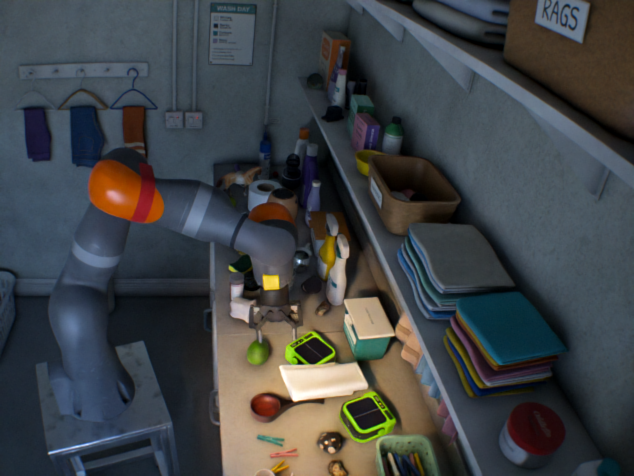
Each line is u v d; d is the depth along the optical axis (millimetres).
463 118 1313
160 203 1132
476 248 1109
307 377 1453
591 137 451
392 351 1693
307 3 2318
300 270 1973
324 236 2031
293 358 1576
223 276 1928
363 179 1555
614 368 772
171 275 3089
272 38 2360
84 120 2389
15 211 2657
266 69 2475
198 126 2554
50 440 1366
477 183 1251
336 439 1314
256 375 1544
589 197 845
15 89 2282
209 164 2718
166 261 3025
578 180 874
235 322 1729
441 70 1430
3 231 2712
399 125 1613
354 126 1720
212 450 2284
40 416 2275
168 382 2589
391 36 1827
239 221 1183
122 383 1496
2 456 2044
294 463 1300
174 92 2445
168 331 2899
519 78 601
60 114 2406
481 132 1223
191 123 2533
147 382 1613
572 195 892
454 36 798
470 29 752
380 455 1251
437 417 1427
